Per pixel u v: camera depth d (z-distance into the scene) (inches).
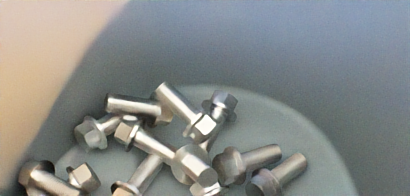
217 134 19.78
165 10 18.41
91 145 19.26
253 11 18.28
